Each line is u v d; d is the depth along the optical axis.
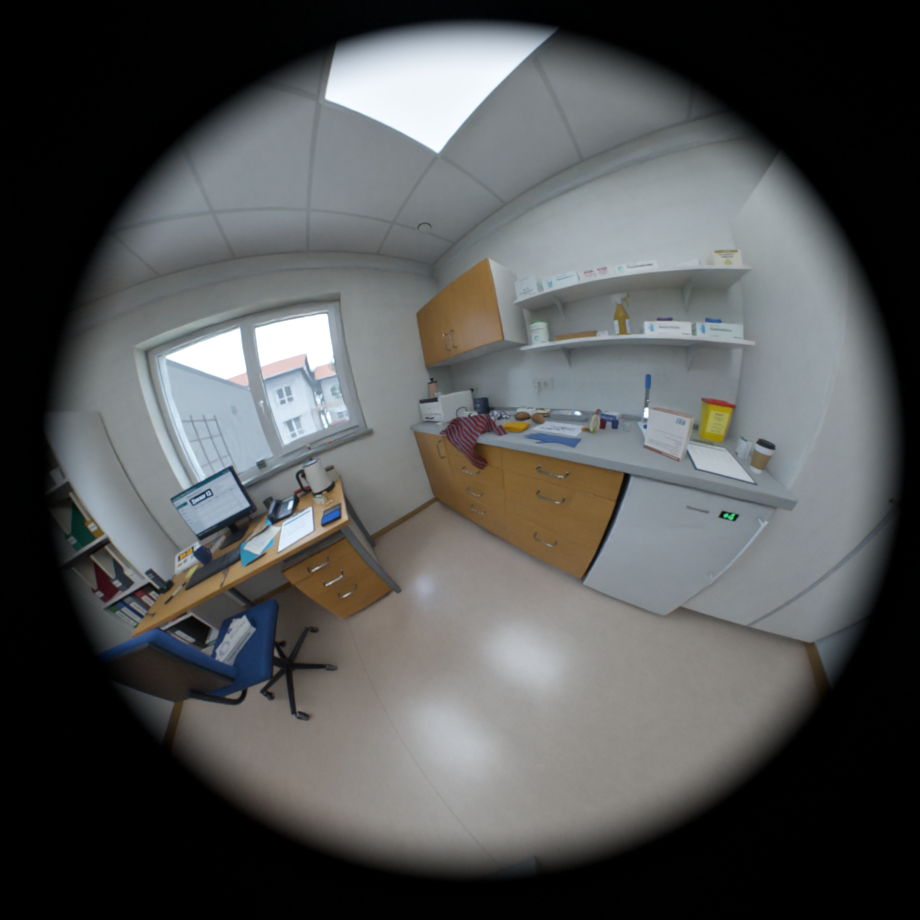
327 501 0.751
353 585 0.694
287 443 0.895
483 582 0.950
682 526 0.317
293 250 0.400
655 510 0.391
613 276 0.400
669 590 0.354
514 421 1.045
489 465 0.951
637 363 0.634
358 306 0.943
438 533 1.425
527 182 0.327
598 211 0.298
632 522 0.467
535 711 0.236
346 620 0.665
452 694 0.346
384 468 1.415
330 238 0.481
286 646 0.360
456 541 1.318
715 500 0.223
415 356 1.414
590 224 0.376
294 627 0.500
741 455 0.206
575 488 0.617
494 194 0.440
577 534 0.677
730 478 0.187
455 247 0.974
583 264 0.553
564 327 0.836
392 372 1.305
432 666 0.478
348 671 0.373
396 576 1.033
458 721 0.227
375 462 1.348
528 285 0.699
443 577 1.017
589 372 0.857
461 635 0.641
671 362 0.493
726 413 0.278
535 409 1.128
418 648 0.568
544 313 0.874
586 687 0.269
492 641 0.593
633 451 0.466
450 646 0.584
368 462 1.304
